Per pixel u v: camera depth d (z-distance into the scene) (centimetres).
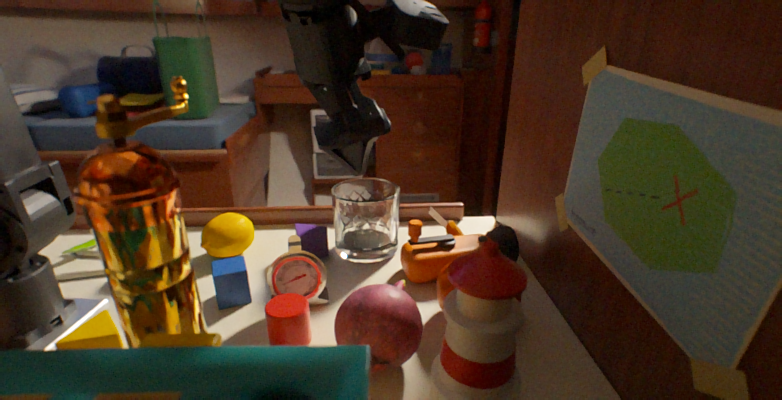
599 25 34.1
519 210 52.8
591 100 35.3
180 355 20.0
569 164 39.6
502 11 196.7
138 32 213.2
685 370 25.7
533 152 48.1
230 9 213.0
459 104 218.3
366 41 33.5
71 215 36.5
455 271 26.4
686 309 25.3
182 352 20.1
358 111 33.3
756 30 20.7
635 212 29.9
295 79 205.0
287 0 29.0
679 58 25.6
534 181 48.0
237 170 176.5
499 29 200.6
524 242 51.4
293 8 29.3
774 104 19.9
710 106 23.3
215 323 39.5
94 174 20.4
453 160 230.2
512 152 54.9
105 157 20.7
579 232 37.8
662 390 27.7
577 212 38.1
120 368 19.1
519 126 52.2
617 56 31.8
